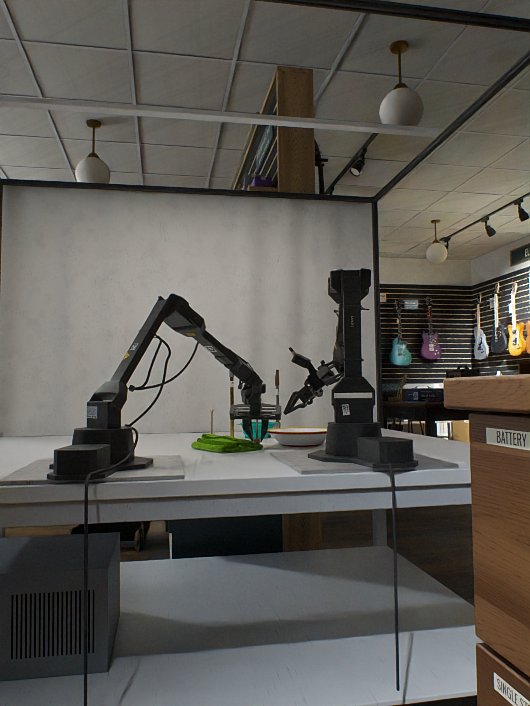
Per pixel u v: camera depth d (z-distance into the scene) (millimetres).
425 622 1533
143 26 3016
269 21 2990
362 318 2423
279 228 2381
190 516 1059
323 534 3375
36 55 3261
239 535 2311
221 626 1525
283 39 3147
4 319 2164
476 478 499
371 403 1293
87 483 963
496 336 7747
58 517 1018
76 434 1167
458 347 8513
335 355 1549
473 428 504
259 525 2329
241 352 2309
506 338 7594
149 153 4649
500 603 462
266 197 2365
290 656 1347
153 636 1466
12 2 2808
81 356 2205
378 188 5524
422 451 1484
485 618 484
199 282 2307
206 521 2290
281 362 2339
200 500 1065
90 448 1048
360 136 4378
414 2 2848
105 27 3018
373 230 2425
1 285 2171
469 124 4180
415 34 3110
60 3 2823
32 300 2185
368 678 1238
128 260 2260
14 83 3555
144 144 4467
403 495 1136
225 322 2315
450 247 7877
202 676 1256
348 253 2434
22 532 3491
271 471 1154
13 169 4935
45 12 2889
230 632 1486
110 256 2249
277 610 1632
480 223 6736
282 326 2351
